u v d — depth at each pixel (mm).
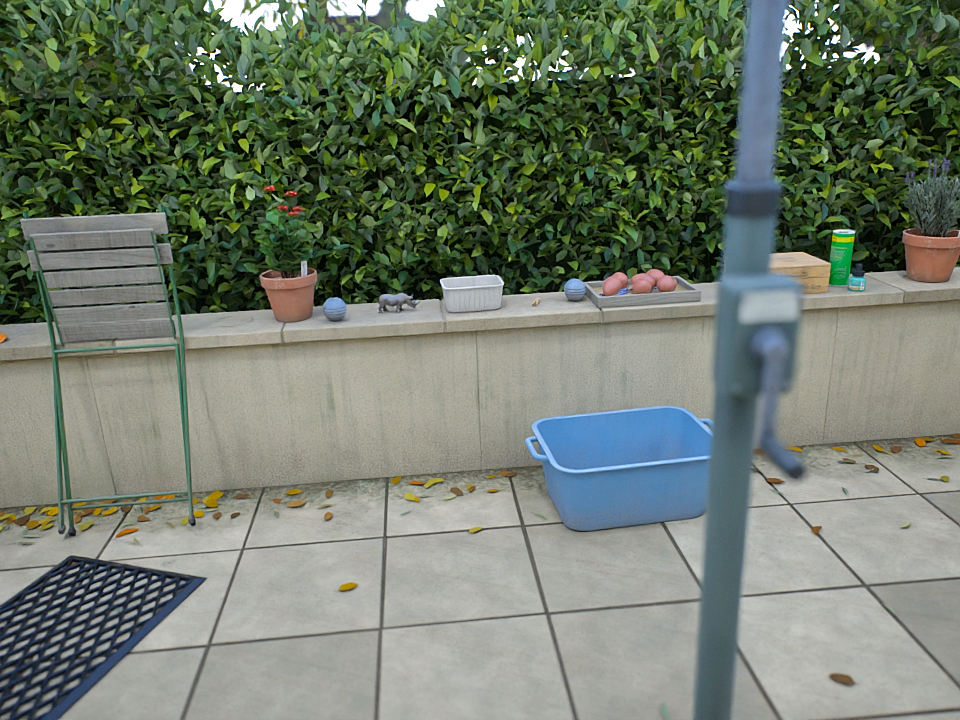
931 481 2466
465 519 2351
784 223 3003
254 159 2645
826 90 2799
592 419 2508
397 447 2586
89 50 2472
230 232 2692
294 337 2397
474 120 2716
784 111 2793
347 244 2811
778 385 958
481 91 2711
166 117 2590
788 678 1690
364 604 1984
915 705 1609
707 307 2490
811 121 2859
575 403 2593
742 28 2621
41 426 2449
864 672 1700
